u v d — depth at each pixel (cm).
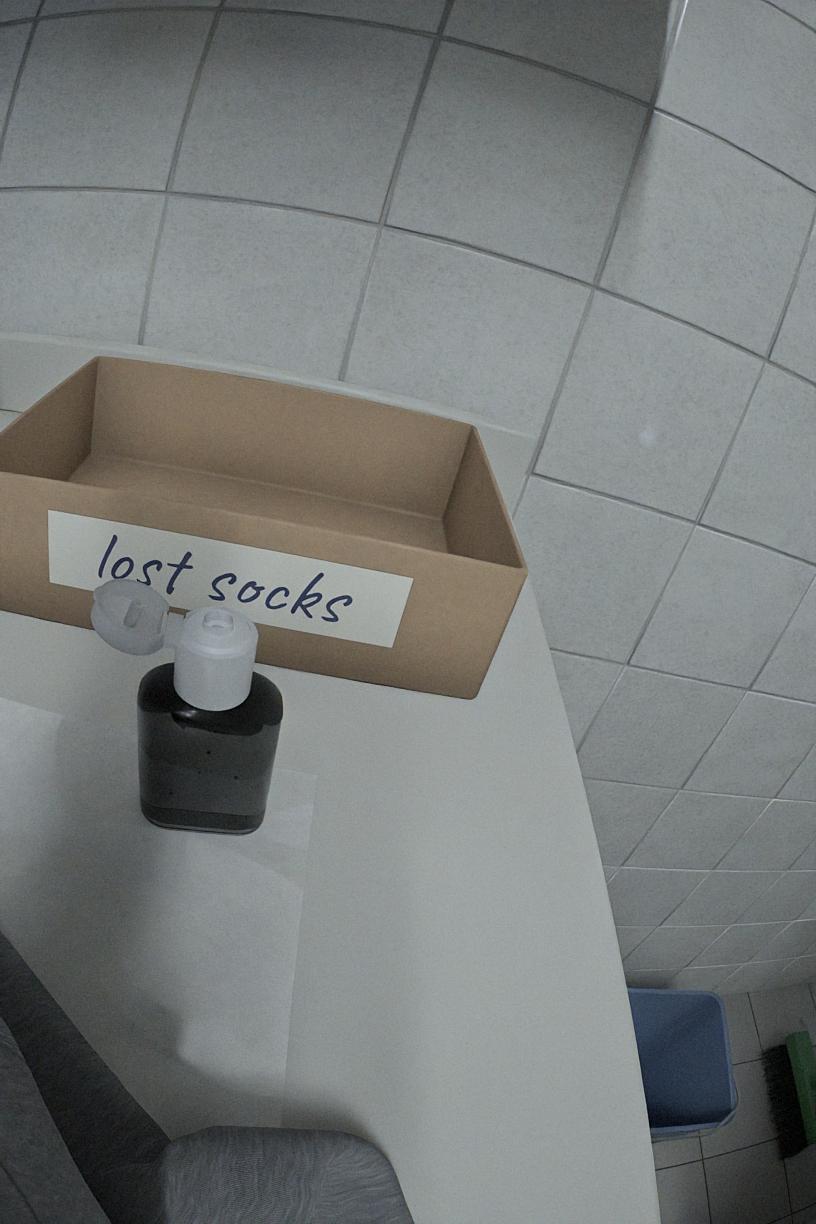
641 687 63.9
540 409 48.7
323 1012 17.7
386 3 30.9
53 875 18.6
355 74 34.3
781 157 35.6
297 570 26.9
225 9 30.5
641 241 40.9
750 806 75.7
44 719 23.5
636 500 52.8
